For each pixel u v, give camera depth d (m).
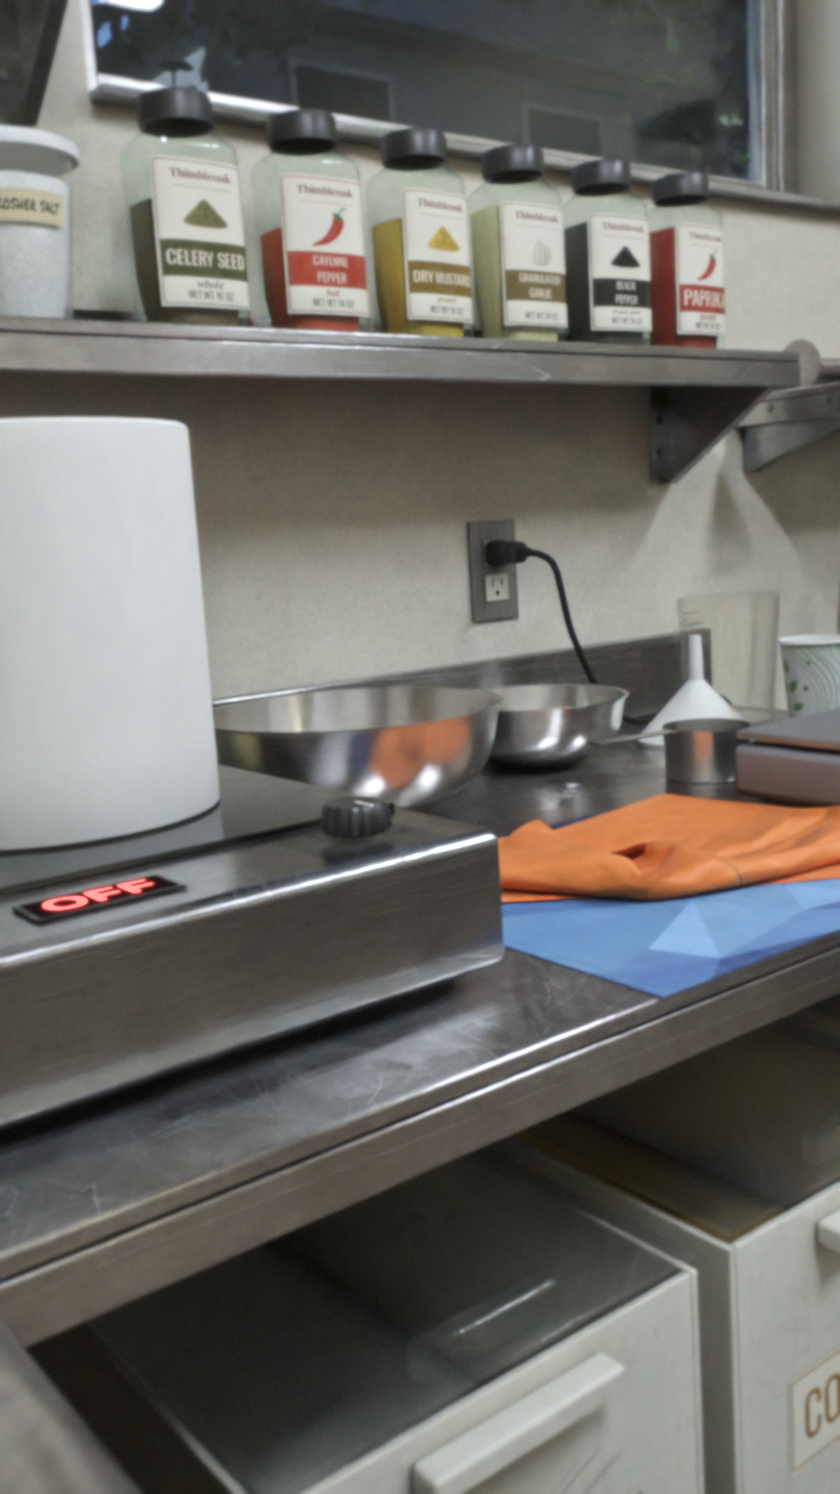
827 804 1.101
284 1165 0.574
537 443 1.567
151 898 0.629
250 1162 0.561
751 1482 0.865
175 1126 0.594
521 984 0.746
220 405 1.308
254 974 0.637
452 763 1.108
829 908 0.848
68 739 0.720
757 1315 0.853
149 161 1.106
